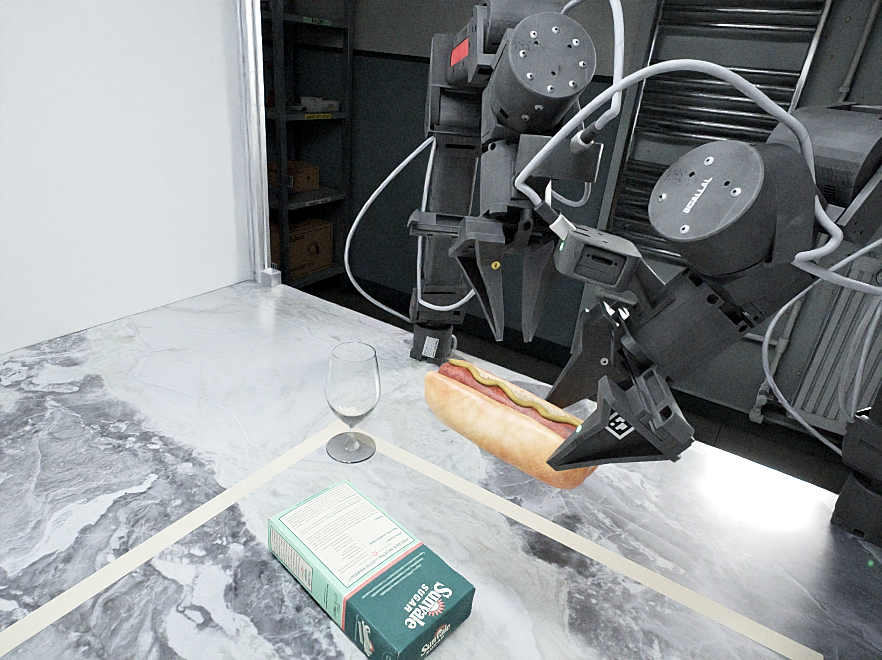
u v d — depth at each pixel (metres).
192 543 0.549
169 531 0.560
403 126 2.712
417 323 0.898
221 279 1.094
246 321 0.983
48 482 0.605
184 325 0.949
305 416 0.750
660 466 0.723
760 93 0.312
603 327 0.446
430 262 0.811
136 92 0.862
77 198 0.838
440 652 0.472
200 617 0.482
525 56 0.388
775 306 0.355
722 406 2.331
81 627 0.466
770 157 0.312
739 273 0.329
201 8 0.905
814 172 0.325
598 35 2.141
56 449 0.652
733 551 0.604
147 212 0.932
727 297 0.351
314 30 2.809
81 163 0.829
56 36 0.758
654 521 0.633
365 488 0.638
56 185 0.811
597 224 2.366
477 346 2.784
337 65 2.802
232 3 0.945
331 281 3.296
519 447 0.420
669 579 0.563
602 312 0.448
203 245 1.038
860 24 1.739
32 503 0.578
